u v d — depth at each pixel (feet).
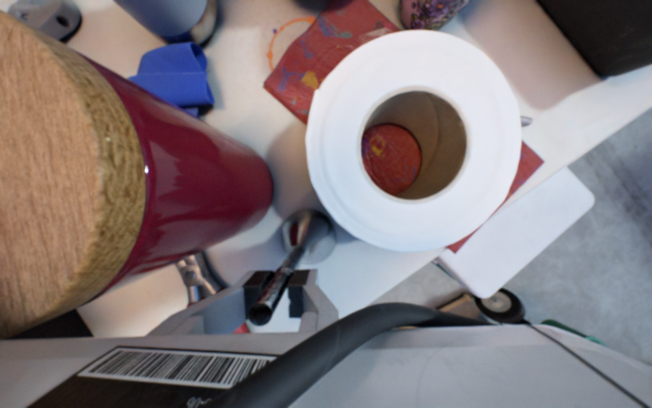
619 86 0.492
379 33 0.497
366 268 0.542
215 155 0.276
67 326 0.547
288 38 0.512
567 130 0.503
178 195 0.203
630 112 0.495
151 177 0.173
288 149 0.530
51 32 0.500
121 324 0.576
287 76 0.508
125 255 0.169
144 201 0.169
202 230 0.263
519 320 2.324
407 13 0.451
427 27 0.455
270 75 0.512
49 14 0.481
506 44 0.495
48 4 0.488
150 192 0.173
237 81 0.523
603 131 0.500
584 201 1.649
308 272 0.267
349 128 0.328
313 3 0.505
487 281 1.717
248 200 0.373
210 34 0.501
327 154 0.330
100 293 0.181
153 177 0.175
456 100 0.325
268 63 0.518
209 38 0.519
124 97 0.171
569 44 0.491
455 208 0.344
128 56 0.529
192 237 0.250
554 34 0.490
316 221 0.483
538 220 1.671
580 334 1.898
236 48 0.518
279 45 0.514
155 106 0.205
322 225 0.485
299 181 0.534
